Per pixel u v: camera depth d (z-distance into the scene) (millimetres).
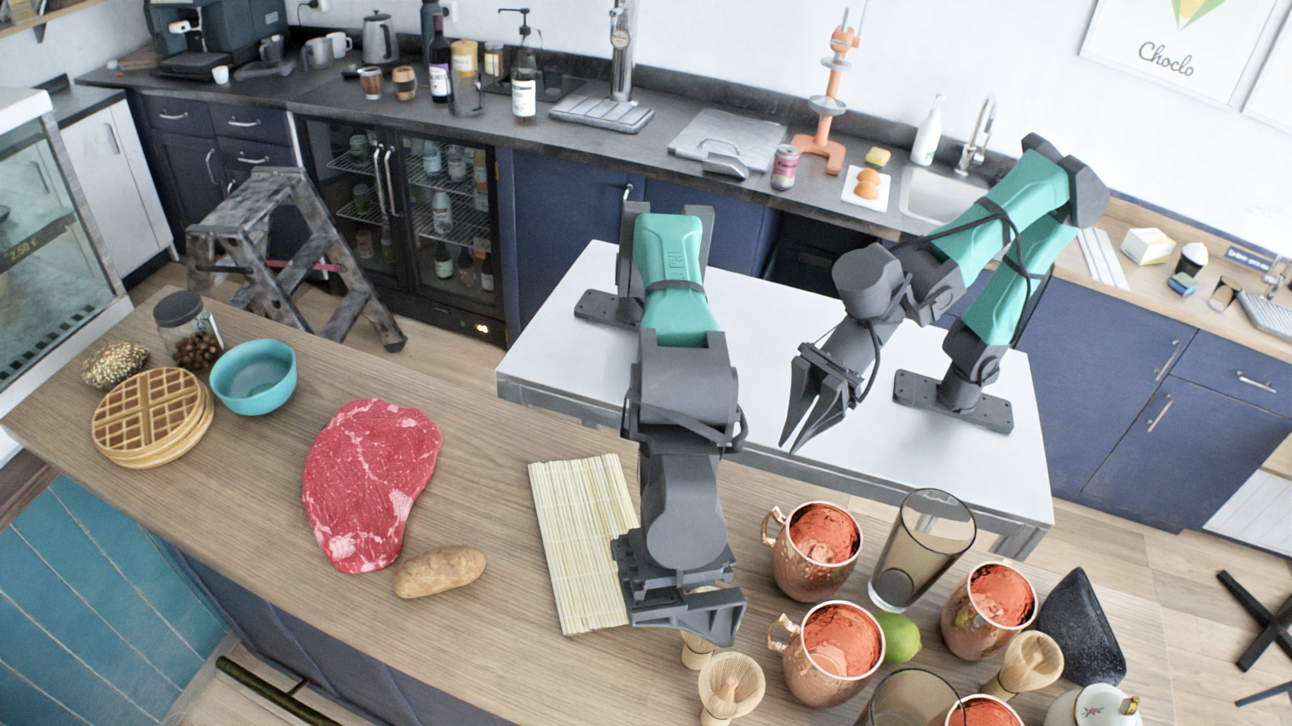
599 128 2006
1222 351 1648
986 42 1837
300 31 2573
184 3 2050
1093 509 2264
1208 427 1814
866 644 664
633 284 708
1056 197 707
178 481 779
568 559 761
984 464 916
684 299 552
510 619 707
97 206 2345
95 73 2395
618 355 1013
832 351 734
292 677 1525
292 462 826
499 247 2279
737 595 560
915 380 1021
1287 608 1808
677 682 673
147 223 2629
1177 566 2087
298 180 1998
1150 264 1795
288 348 899
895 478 883
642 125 2026
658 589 562
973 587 738
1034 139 715
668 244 610
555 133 1954
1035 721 654
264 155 2313
